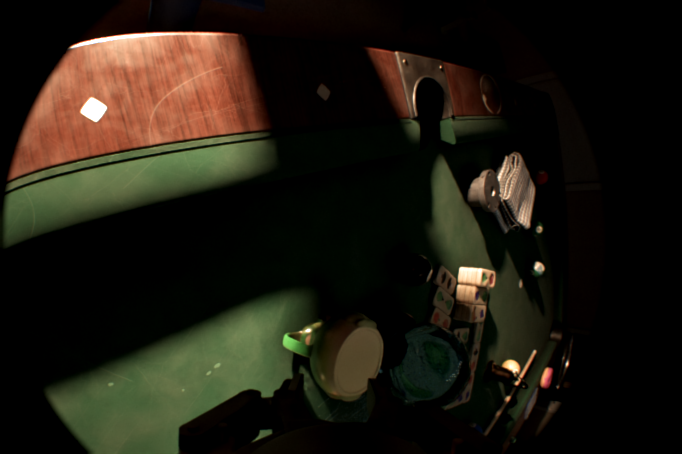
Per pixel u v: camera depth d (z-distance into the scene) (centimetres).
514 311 81.6
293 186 35.0
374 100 36.8
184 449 9.6
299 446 6.1
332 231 38.8
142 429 25.6
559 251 107.1
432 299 52.0
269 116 28.2
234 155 26.4
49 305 21.3
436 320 52.9
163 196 23.1
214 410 12.1
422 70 42.9
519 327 85.9
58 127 18.2
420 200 50.0
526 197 66.3
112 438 23.8
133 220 25.3
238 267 31.3
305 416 11.3
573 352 376.9
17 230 16.9
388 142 38.6
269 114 28.2
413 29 170.9
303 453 5.7
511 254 77.5
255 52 27.1
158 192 22.8
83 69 18.7
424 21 178.9
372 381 17.7
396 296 47.0
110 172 20.7
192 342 28.7
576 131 161.4
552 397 372.2
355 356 29.2
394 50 159.3
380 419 11.1
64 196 18.9
